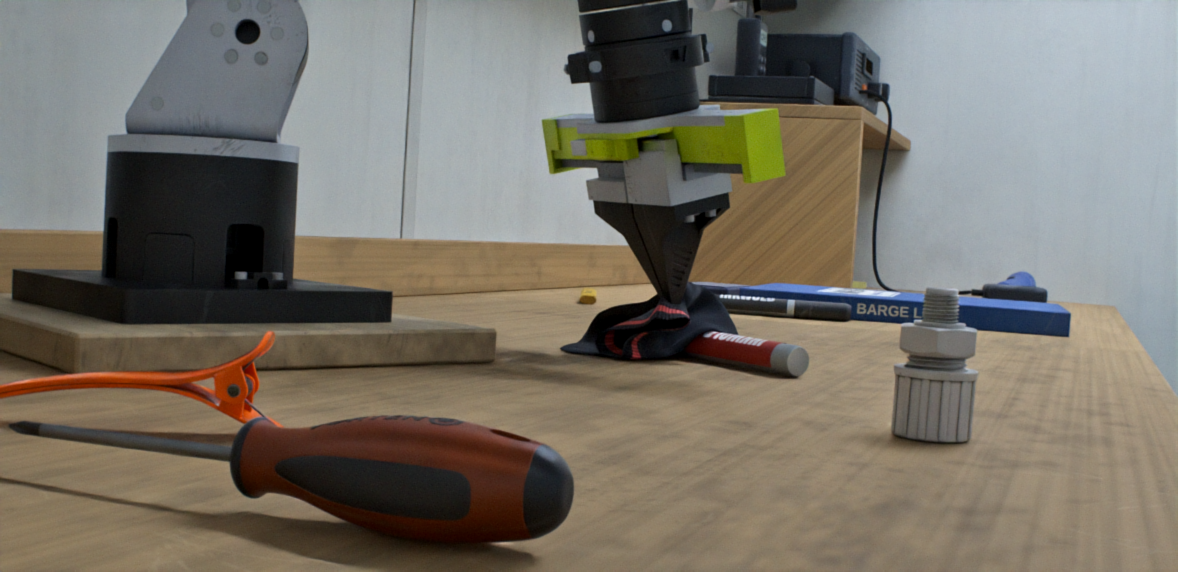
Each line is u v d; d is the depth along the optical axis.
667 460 0.392
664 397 0.543
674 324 0.706
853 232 1.701
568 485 0.265
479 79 1.256
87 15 0.761
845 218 1.704
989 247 2.118
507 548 0.273
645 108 0.656
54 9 0.735
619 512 0.315
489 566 0.258
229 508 0.293
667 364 0.681
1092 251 2.055
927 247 2.157
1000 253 2.112
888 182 2.177
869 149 2.187
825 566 0.273
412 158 1.144
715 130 0.623
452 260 1.207
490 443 0.264
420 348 0.604
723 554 0.279
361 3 1.047
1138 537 0.314
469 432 0.267
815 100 1.749
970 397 0.459
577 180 1.512
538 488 0.259
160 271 0.593
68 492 0.296
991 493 0.365
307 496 0.278
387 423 0.272
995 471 0.403
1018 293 1.823
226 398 0.376
